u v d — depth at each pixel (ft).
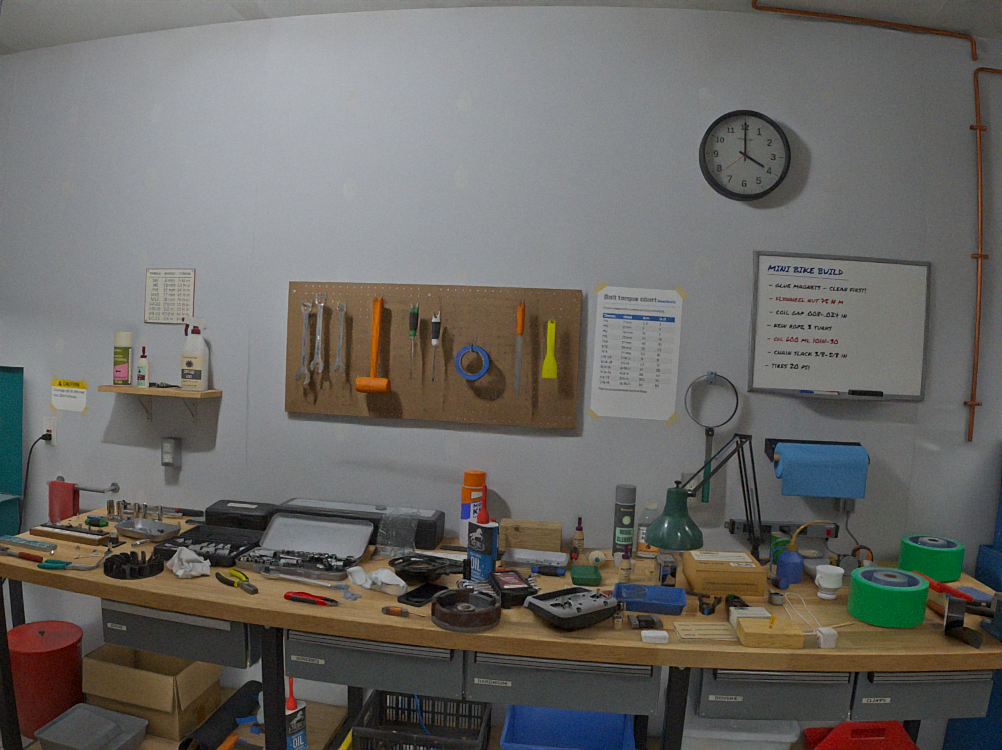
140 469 7.990
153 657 7.509
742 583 5.880
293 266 7.645
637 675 4.828
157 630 5.368
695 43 7.025
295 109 7.570
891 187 6.847
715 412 7.174
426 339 7.417
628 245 7.207
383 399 7.501
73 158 7.946
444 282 7.452
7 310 8.152
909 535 6.708
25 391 8.162
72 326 8.031
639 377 7.251
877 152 6.848
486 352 7.225
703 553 6.422
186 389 7.482
